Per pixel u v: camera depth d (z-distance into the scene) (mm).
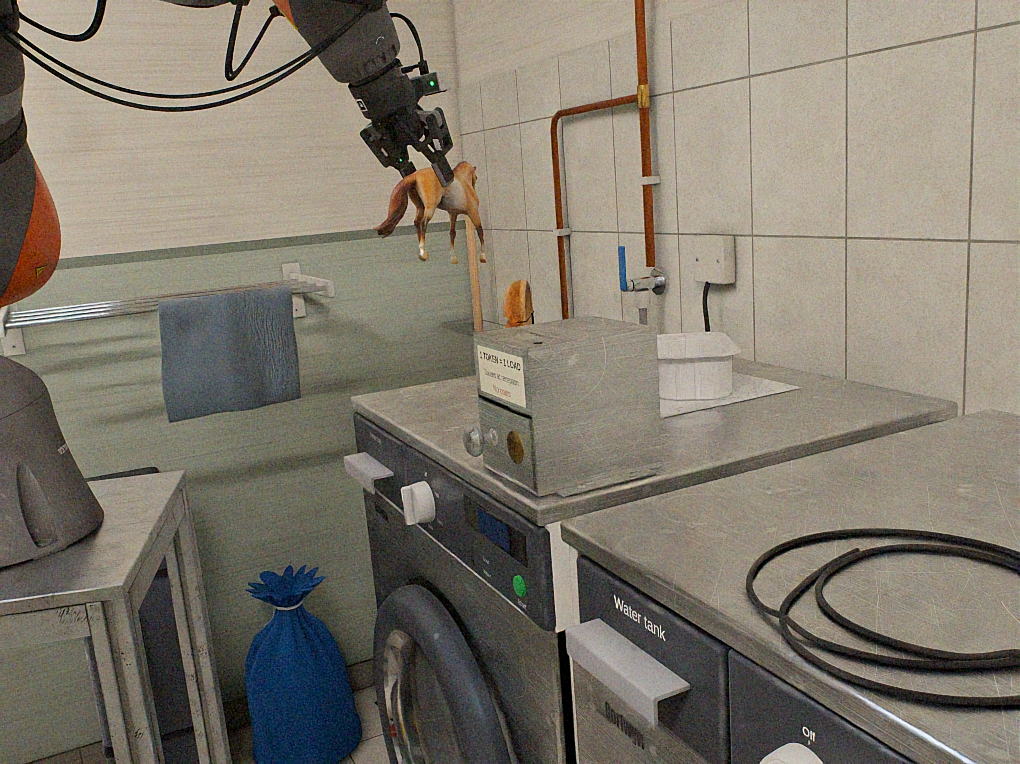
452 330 2403
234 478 2335
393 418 1262
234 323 1917
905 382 1270
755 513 818
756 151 1458
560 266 2029
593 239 1940
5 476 1034
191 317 1885
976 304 1151
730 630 630
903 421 1087
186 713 2094
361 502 2500
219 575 2357
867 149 1263
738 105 1478
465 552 1072
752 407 1174
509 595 974
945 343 1201
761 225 1476
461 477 1046
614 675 720
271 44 2207
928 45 1152
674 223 1680
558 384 892
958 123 1133
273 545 2409
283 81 2233
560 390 894
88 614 954
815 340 1410
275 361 1975
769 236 1463
